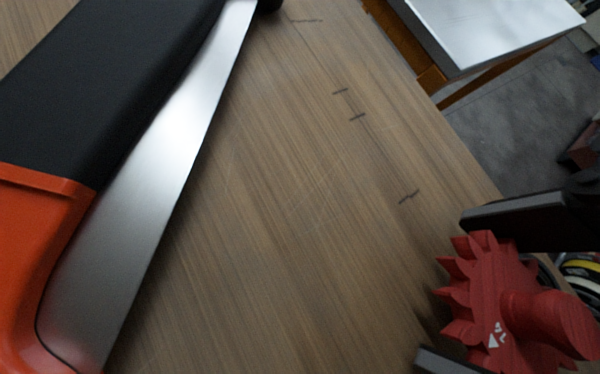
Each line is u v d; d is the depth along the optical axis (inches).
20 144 2.13
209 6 3.56
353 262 3.69
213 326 2.85
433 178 4.90
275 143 4.08
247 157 3.82
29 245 1.98
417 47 9.79
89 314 2.18
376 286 3.65
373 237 3.96
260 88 4.44
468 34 9.91
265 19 5.20
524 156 67.99
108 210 2.53
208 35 3.86
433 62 9.53
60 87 2.42
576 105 92.02
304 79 4.87
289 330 3.07
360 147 4.62
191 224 3.20
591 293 37.47
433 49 9.27
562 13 15.17
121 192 2.63
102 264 2.34
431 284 3.95
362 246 3.84
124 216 2.55
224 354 2.78
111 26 2.86
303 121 4.45
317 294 3.35
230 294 3.03
